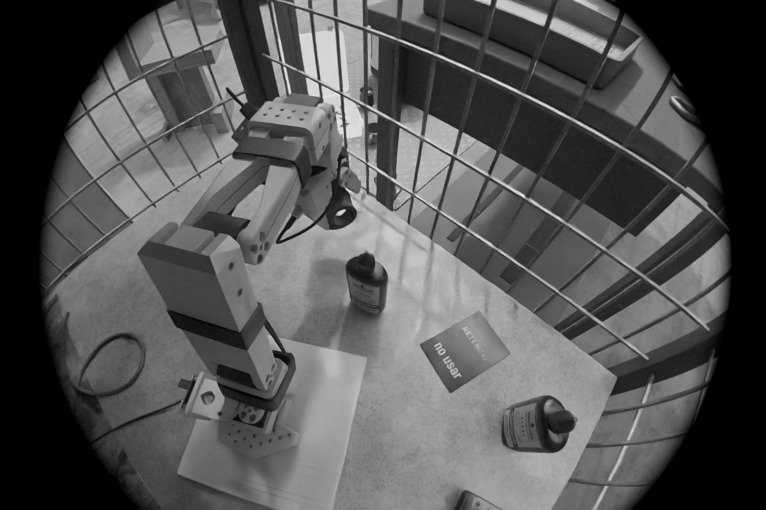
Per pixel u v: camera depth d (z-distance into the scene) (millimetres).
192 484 298
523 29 389
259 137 213
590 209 1179
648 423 956
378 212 505
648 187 411
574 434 339
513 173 1261
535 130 487
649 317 1176
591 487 858
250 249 174
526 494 306
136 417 329
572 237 1100
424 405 355
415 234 484
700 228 351
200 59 1322
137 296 411
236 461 306
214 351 205
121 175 1507
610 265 1305
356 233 481
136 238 463
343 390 351
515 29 397
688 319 1172
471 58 431
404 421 346
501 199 1182
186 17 2805
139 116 1797
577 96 366
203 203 184
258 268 443
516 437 306
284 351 284
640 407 303
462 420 348
